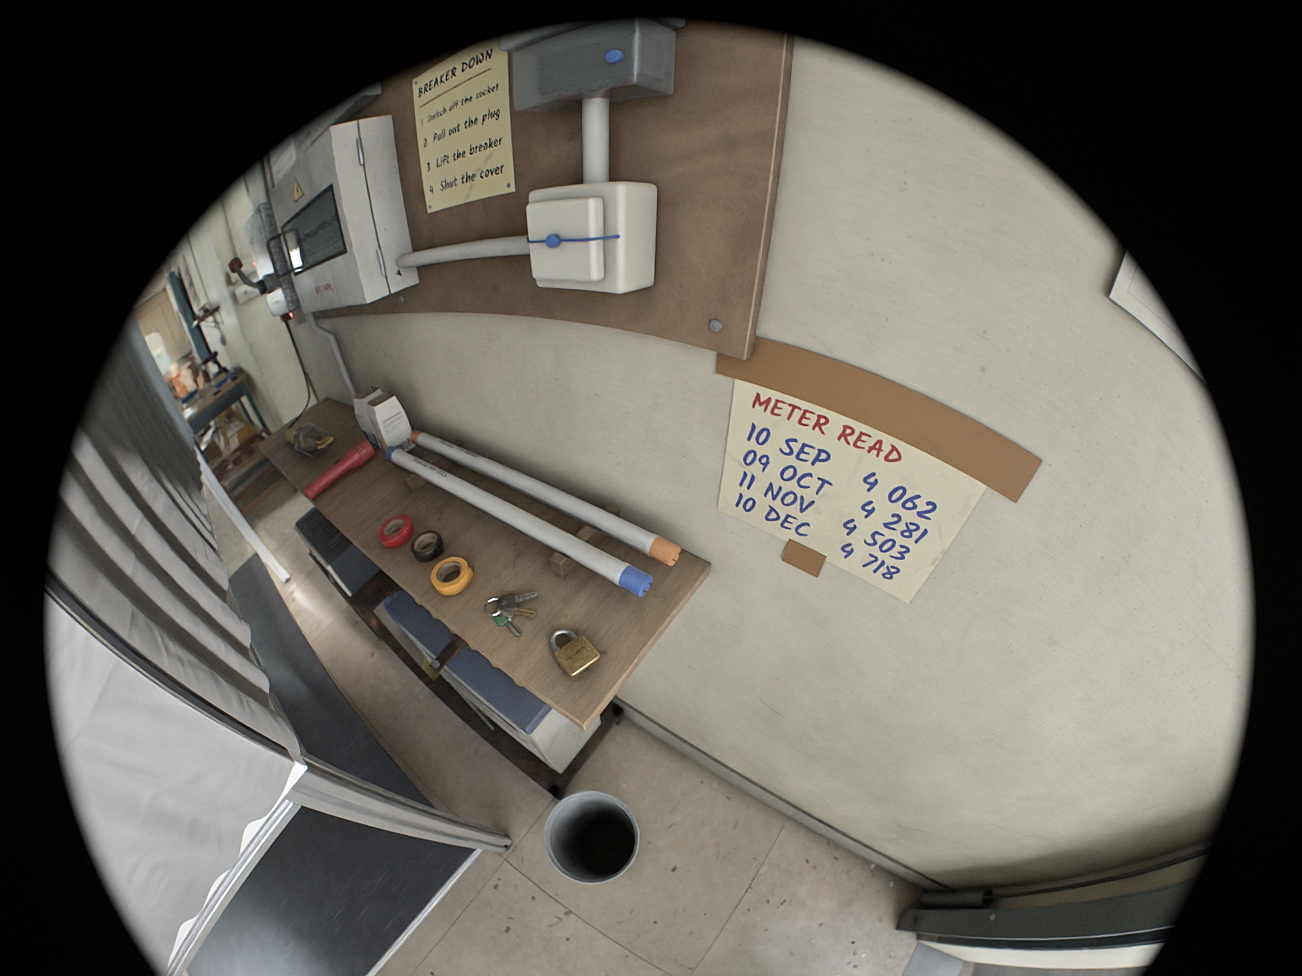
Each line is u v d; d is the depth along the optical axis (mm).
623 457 491
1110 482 173
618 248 226
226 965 480
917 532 329
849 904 929
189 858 172
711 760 1088
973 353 195
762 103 118
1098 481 181
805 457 350
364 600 882
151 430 323
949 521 300
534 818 1069
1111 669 250
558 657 441
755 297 250
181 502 362
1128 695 244
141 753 131
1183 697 185
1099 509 192
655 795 1121
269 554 1367
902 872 924
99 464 122
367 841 786
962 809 572
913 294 192
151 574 179
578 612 492
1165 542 154
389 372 639
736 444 385
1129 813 300
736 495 434
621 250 228
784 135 141
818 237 198
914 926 797
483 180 242
